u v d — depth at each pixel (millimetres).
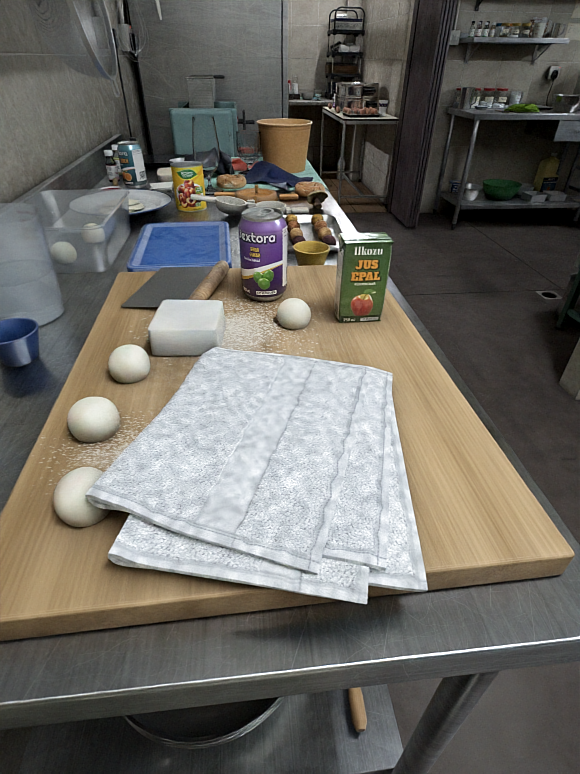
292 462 346
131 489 313
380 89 4324
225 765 726
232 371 445
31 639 289
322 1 4795
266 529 298
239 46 1969
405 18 3606
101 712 281
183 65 1988
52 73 1116
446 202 4125
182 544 297
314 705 795
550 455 1614
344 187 4955
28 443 435
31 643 287
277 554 285
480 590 319
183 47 1950
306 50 5036
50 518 332
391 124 4069
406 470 375
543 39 3232
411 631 296
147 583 292
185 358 510
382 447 370
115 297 637
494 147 3881
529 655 300
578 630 298
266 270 593
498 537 323
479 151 3890
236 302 628
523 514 339
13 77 918
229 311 606
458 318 2465
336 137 5599
